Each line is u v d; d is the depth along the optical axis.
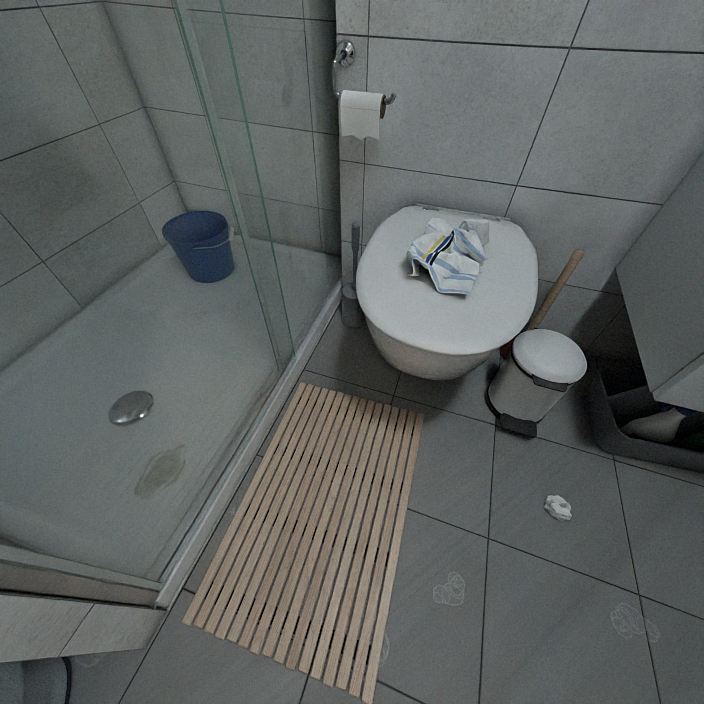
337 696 0.609
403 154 0.865
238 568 0.721
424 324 0.569
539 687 0.621
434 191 0.906
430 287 0.629
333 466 0.865
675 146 0.695
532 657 0.646
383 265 0.675
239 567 0.723
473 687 0.619
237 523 0.777
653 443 0.810
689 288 0.617
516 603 0.697
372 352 1.129
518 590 0.711
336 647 0.643
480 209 0.902
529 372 0.797
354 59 0.758
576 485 0.853
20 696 0.531
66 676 0.618
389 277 0.649
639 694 0.620
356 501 0.820
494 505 0.819
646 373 0.667
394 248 0.714
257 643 0.646
